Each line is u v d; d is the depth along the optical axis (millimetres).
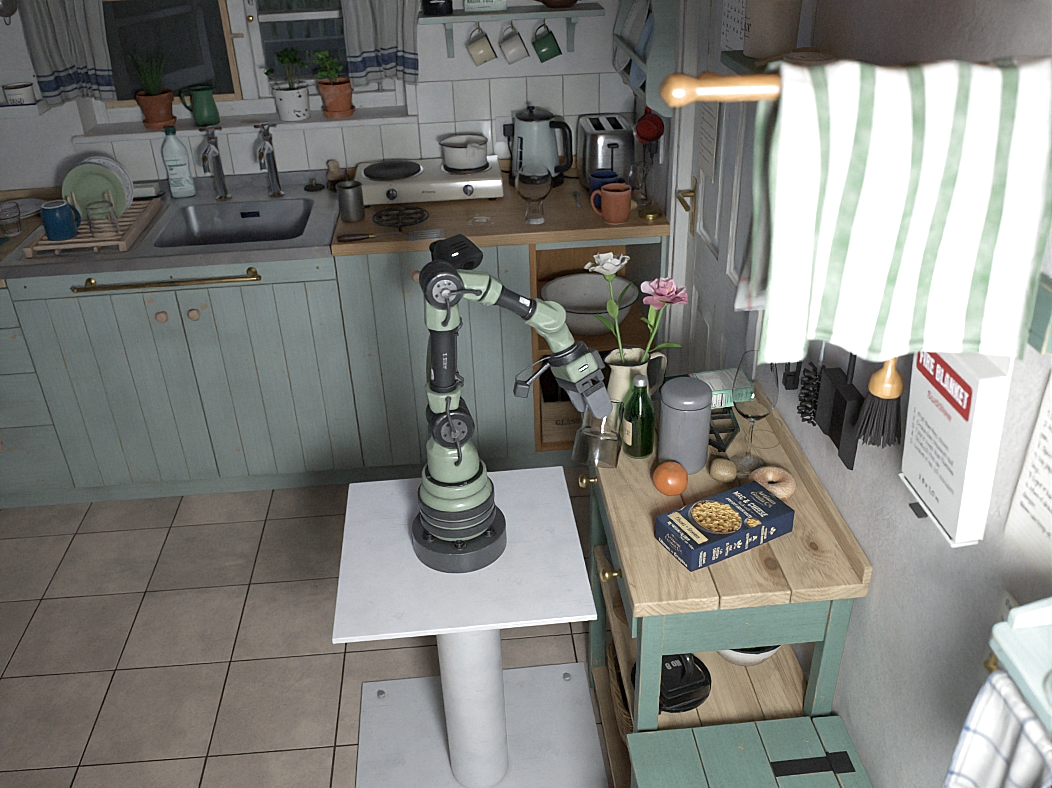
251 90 3052
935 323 788
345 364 2795
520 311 1542
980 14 1030
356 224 2704
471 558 1677
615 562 1649
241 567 2738
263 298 2666
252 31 2995
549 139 2876
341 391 2841
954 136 705
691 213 2527
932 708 1263
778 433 1785
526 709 2231
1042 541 975
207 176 3052
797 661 1748
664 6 2347
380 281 2669
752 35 1499
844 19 1391
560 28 2909
